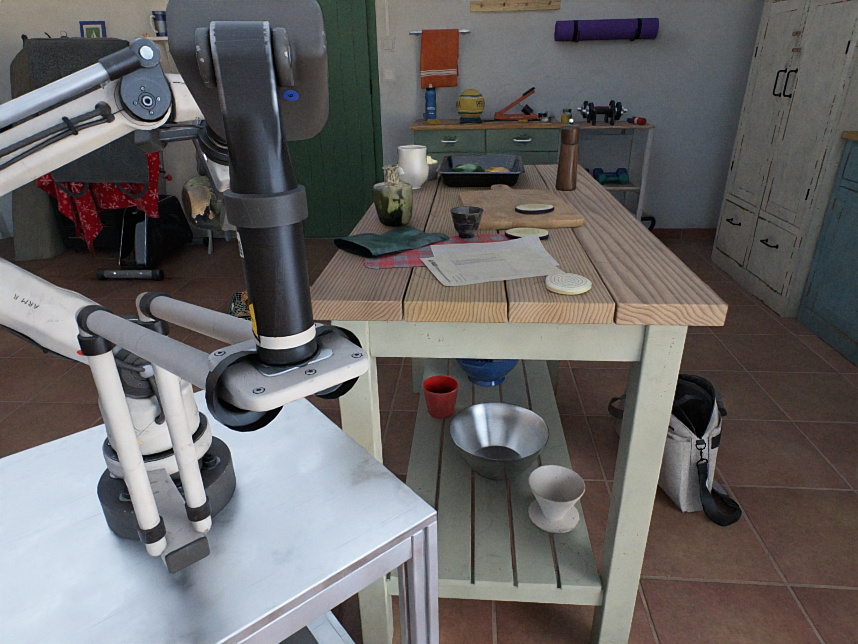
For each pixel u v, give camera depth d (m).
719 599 1.360
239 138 0.220
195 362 0.293
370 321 0.913
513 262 0.977
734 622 1.304
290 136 0.296
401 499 0.734
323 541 0.672
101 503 0.681
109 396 0.471
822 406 2.101
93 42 2.941
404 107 3.849
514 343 0.911
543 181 1.686
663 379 0.909
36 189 3.841
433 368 1.935
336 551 0.658
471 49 3.671
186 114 0.597
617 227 1.180
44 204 3.875
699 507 1.620
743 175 3.240
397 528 0.688
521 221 1.174
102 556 0.659
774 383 2.254
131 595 0.609
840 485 1.714
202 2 0.235
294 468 0.795
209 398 0.254
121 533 0.681
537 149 3.501
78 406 2.189
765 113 3.012
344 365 0.264
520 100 3.639
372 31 3.656
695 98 3.701
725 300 3.038
